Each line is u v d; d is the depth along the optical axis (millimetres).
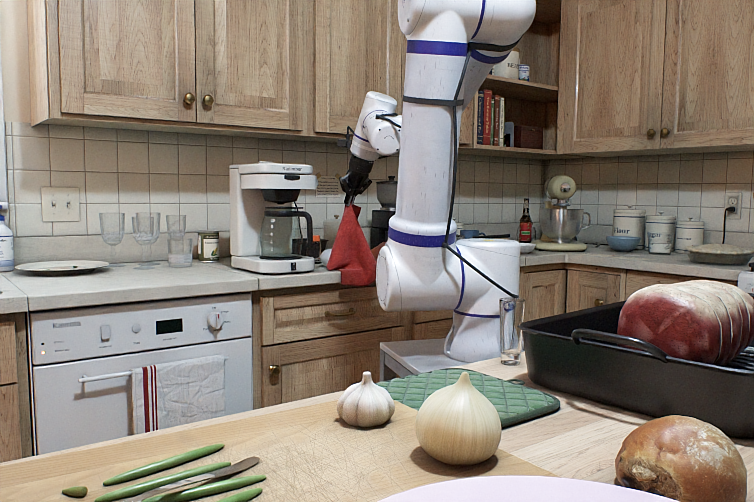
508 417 678
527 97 3332
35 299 1503
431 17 1270
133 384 1648
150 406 1677
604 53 2887
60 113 1788
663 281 2427
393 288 1421
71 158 2101
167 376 1701
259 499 468
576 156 3264
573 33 3010
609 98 2880
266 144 2530
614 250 2902
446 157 1367
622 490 119
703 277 2321
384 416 613
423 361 1497
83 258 2139
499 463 535
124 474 493
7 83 1975
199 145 2364
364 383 623
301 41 2212
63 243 2096
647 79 2735
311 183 1976
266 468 521
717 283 829
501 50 1388
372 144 1790
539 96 3293
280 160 2574
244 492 464
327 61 2283
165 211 2308
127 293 1633
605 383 739
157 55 1920
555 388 796
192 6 1970
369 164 1990
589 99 2963
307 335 2013
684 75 2602
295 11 2188
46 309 1522
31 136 2024
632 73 2783
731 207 2758
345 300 2092
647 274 2479
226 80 2060
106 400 1655
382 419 613
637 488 509
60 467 517
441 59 1295
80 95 1798
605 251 2890
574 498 116
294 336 1984
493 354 1468
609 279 2619
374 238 2583
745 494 488
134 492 468
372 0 2380
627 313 805
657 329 773
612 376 730
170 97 1962
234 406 1881
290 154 2600
